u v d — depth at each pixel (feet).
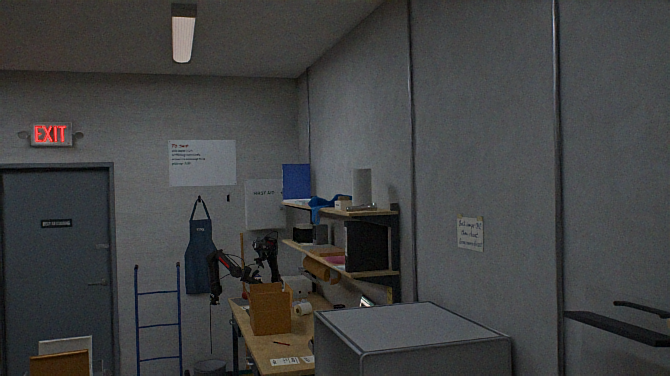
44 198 15.456
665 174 4.377
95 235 15.833
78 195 15.698
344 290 12.915
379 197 10.528
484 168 6.932
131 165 15.856
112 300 15.877
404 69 9.228
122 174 15.791
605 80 4.956
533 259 6.030
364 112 11.215
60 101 15.325
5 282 15.206
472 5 7.097
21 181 15.292
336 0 9.888
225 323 16.639
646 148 4.546
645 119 4.548
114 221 15.697
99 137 15.612
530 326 6.115
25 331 15.355
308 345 10.231
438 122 8.099
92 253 15.815
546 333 5.852
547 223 5.785
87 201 15.765
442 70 7.934
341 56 12.623
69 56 13.626
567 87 5.435
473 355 6.185
